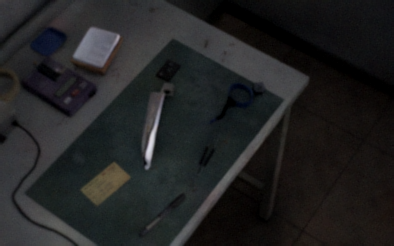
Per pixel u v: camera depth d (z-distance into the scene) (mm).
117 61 1820
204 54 1831
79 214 1561
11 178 1619
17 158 1651
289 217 2417
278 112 1720
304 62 2818
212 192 1593
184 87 1765
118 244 1518
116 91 1763
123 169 1627
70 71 1756
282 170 2526
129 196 1586
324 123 2644
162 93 1680
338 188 2481
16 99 1752
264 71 1796
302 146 2585
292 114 2670
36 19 1842
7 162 1645
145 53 1835
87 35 1807
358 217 2414
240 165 1634
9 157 1653
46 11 1862
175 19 1904
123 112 1722
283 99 1740
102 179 1612
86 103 1742
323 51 2765
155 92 1684
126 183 1606
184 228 1541
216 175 1615
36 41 1848
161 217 1540
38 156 1646
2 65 1815
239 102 1711
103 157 1647
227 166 1629
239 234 2382
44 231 1540
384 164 2536
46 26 1894
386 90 2696
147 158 1607
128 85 1771
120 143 1669
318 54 2796
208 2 2817
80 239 1528
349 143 2591
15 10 1811
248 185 2309
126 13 1919
